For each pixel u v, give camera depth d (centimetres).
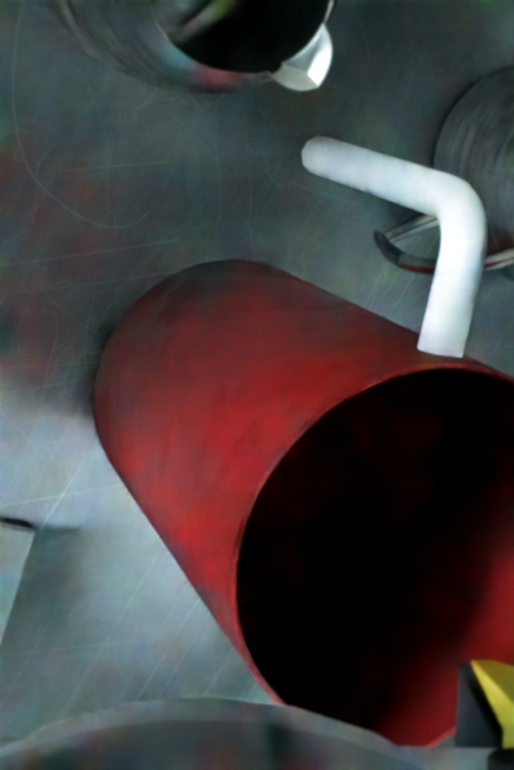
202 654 62.6
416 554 54.5
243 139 57.5
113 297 57.5
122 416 54.4
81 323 57.4
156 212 57.2
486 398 50.6
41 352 57.2
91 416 58.4
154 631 61.6
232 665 63.1
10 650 59.9
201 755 12.4
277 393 45.8
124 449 54.2
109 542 60.0
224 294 53.9
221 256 58.4
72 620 60.4
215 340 51.0
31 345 57.0
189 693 62.8
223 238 58.3
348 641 52.8
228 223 58.2
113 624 61.0
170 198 57.2
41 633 60.1
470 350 62.9
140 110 56.0
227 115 57.1
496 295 62.6
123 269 57.3
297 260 59.4
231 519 44.4
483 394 50.6
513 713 22.8
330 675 51.6
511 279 57.3
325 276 60.0
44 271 56.4
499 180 54.3
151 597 61.2
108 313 57.6
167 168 56.9
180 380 50.9
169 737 12.7
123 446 54.3
